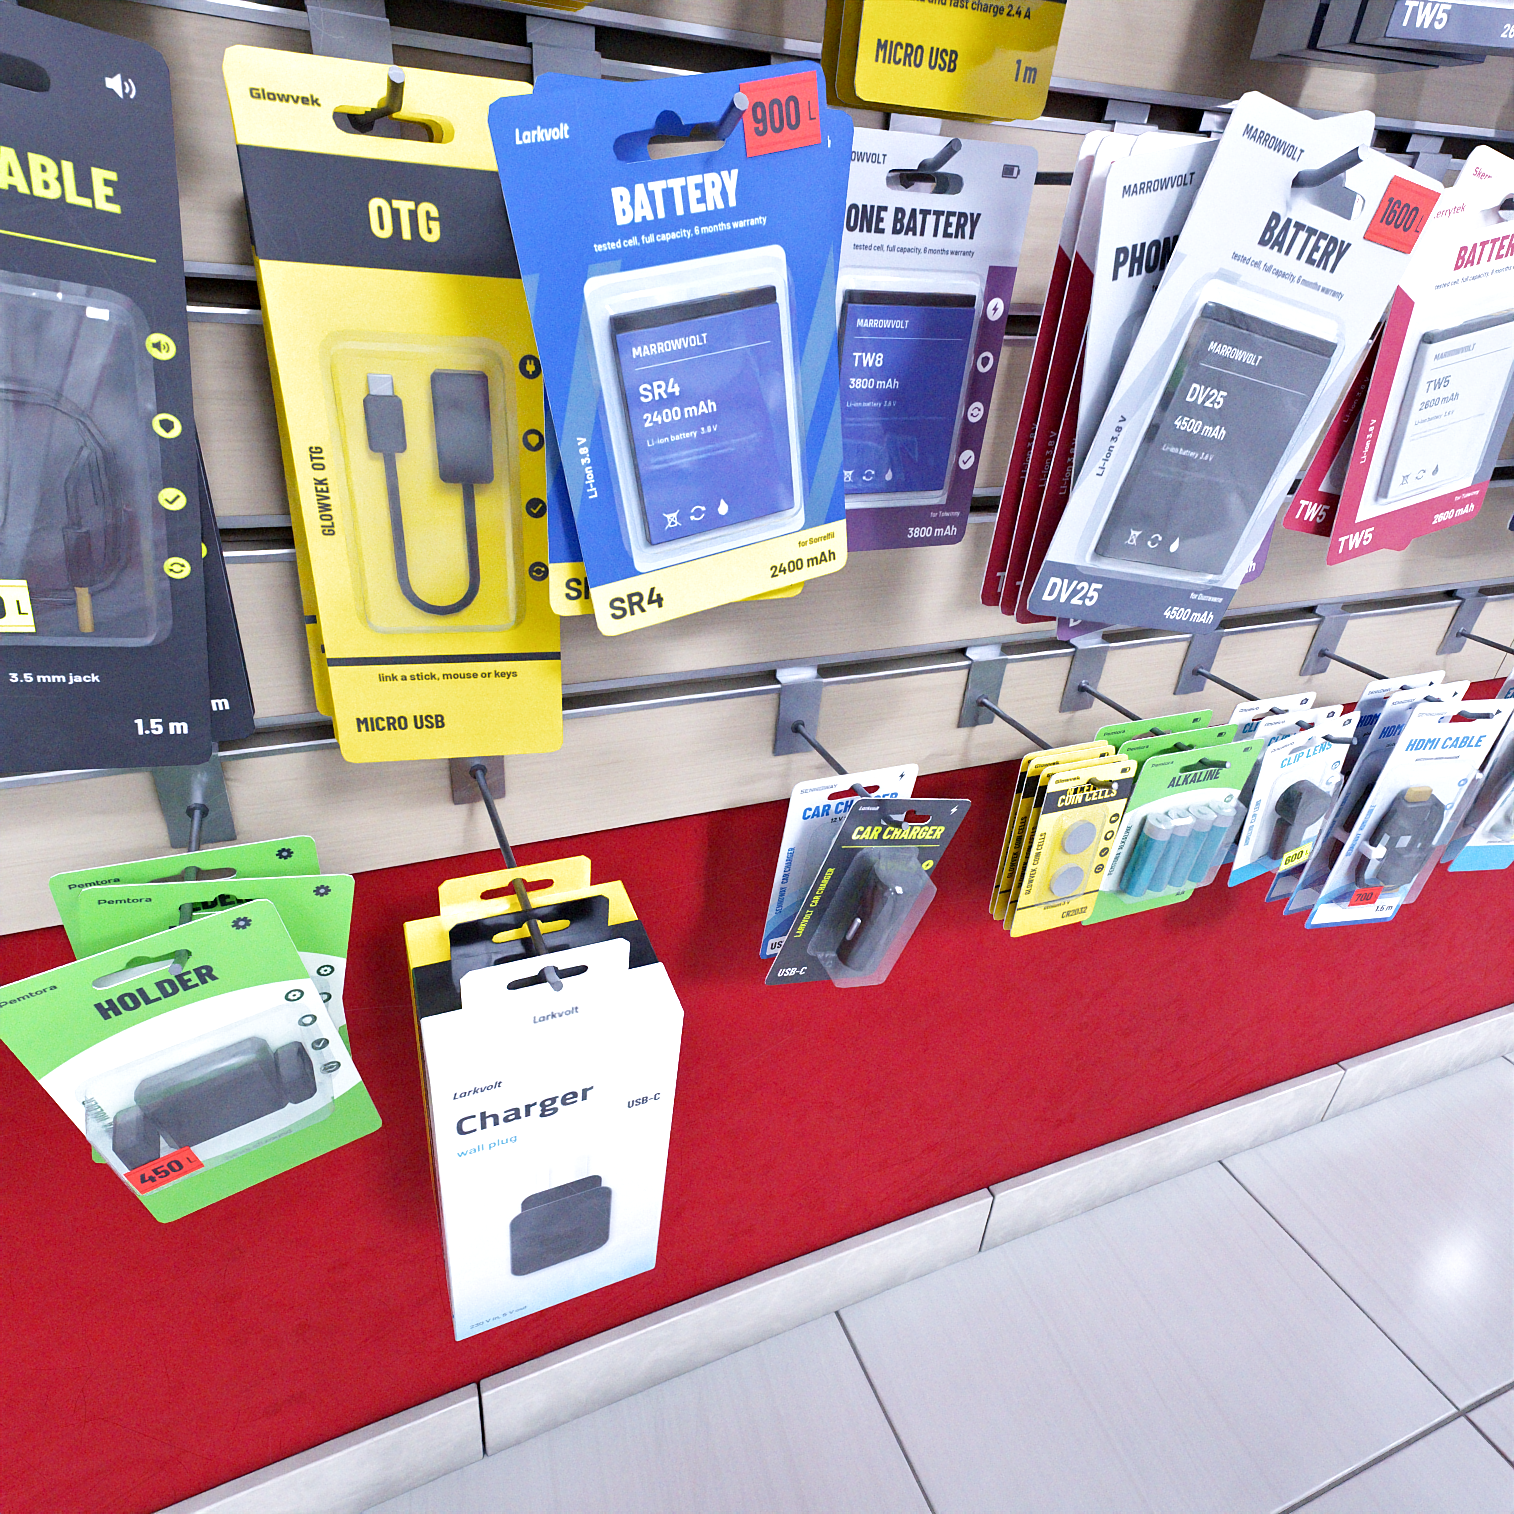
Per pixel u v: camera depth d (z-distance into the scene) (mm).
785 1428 784
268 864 398
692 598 304
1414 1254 964
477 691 345
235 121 253
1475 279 371
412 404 294
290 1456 677
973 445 378
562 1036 340
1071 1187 934
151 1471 631
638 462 272
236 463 368
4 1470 582
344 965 411
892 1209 848
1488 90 517
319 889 385
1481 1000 1136
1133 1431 803
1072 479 291
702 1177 720
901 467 365
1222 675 656
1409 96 500
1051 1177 910
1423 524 429
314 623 357
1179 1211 981
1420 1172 1048
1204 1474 782
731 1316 800
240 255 340
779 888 503
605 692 491
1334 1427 821
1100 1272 918
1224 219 257
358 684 333
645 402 264
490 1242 388
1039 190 444
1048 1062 838
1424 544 674
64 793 400
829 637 513
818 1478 756
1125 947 802
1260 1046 979
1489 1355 886
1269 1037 977
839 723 544
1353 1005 1016
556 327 251
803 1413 794
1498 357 390
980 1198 882
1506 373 396
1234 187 254
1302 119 252
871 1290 873
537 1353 738
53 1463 594
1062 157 441
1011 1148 880
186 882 362
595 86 230
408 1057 558
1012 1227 924
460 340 288
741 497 289
